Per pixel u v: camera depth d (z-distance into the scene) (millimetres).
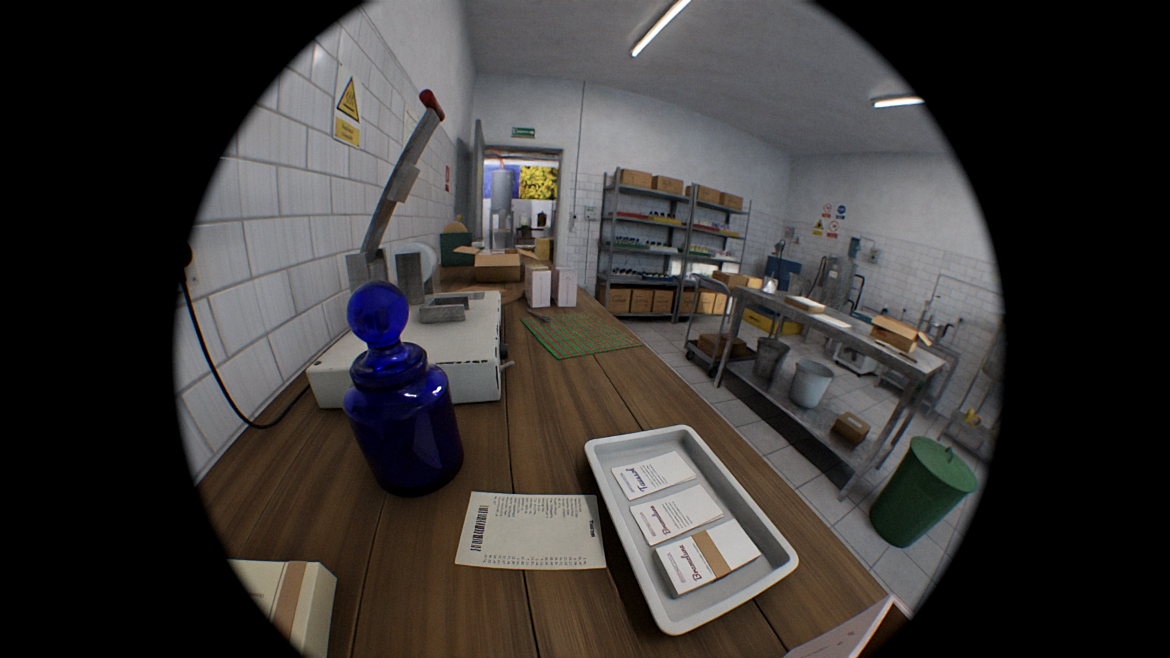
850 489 1083
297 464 226
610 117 2775
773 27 1076
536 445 330
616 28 1489
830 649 74
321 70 291
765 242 4136
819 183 3210
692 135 3090
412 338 415
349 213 568
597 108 2690
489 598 164
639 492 269
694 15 1192
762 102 2230
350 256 378
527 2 1176
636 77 2299
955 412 1390
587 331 682
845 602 140
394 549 181
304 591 104
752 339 3484
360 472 246
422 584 161
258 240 274
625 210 3359
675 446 338
